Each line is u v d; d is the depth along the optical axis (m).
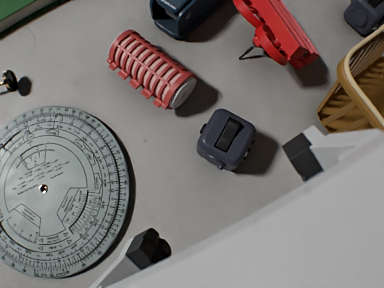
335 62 0.231
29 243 0.184
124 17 0.239
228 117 0.179
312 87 0.224
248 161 0.208
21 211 0.189
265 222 0.051
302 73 0.227
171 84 0.189
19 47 0.231
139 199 0.200
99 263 0.188
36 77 0.223
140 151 0.209
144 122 0.214
